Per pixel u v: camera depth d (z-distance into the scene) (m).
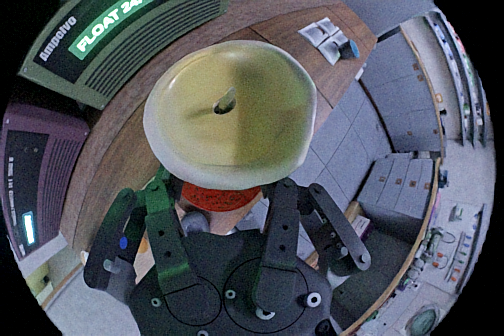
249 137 0.079
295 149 0.056
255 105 0.078
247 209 0.365
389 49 0.551
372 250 1.033
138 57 0.206
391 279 0.590
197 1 0.167
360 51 0.446
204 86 0.070
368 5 0.311
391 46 0.507
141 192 0.068
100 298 0.549
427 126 0.659
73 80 0.090
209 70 0.069
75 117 0.168
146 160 0.305
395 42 0.436
